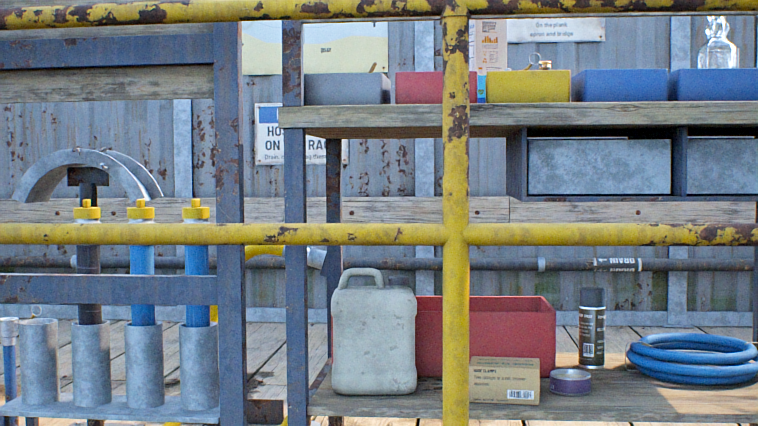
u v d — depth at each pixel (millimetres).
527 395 1793
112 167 2264
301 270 1771
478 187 4099
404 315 1858
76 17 1578
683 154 1722
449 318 1539
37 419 2058
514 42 4018
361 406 1796
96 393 1937
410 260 4056
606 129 1876
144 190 2385
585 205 3988
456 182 1519
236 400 1762
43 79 1799
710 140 1772
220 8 1546
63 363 3328
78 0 1780
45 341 1948
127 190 2263
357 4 1520
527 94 1739
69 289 1797
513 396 1799
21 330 1946
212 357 1916
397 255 4147
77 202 4254
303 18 1548
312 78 1786
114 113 4254
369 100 1772
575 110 1682
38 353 1942
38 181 2299
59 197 4321
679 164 1746
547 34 3999
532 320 2015
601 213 3983
